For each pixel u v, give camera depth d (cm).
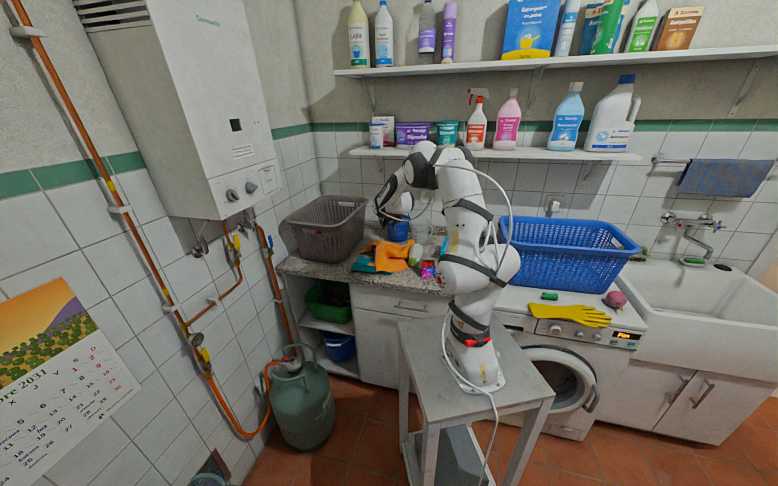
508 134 129.8
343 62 146.0
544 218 144.2
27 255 61.7
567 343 122.8
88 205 70.9
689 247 144.4
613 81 121.8
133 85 70.7
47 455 68.0
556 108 131.6
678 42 107.8
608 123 116.9
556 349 126.7
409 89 143.9
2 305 58.9
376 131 140.0
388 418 165.6
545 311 116.4
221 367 118.5
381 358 161.4
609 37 103.3
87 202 70.7
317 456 148.9
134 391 85.7
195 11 70.6
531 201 154.0
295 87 147.8
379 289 137.1
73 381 71.4
